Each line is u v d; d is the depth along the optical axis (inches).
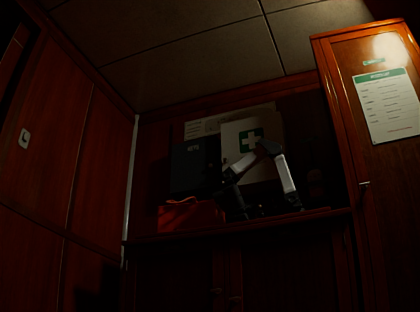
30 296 53.63
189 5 73.42
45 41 70.89
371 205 51.30
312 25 77.61
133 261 62.03
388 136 55.62
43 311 55.35
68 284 63.83
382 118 57.61
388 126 56.46
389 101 58.57
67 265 65.15
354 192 53.43
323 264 50.10
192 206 69.82
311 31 79.20
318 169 72.40
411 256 45.12
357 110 60.42
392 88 59.53
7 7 65.12
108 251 78.89
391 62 62.34
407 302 42.08
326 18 75.55
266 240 55.25
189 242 60.01
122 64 88.33
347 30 69.46
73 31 77.86
